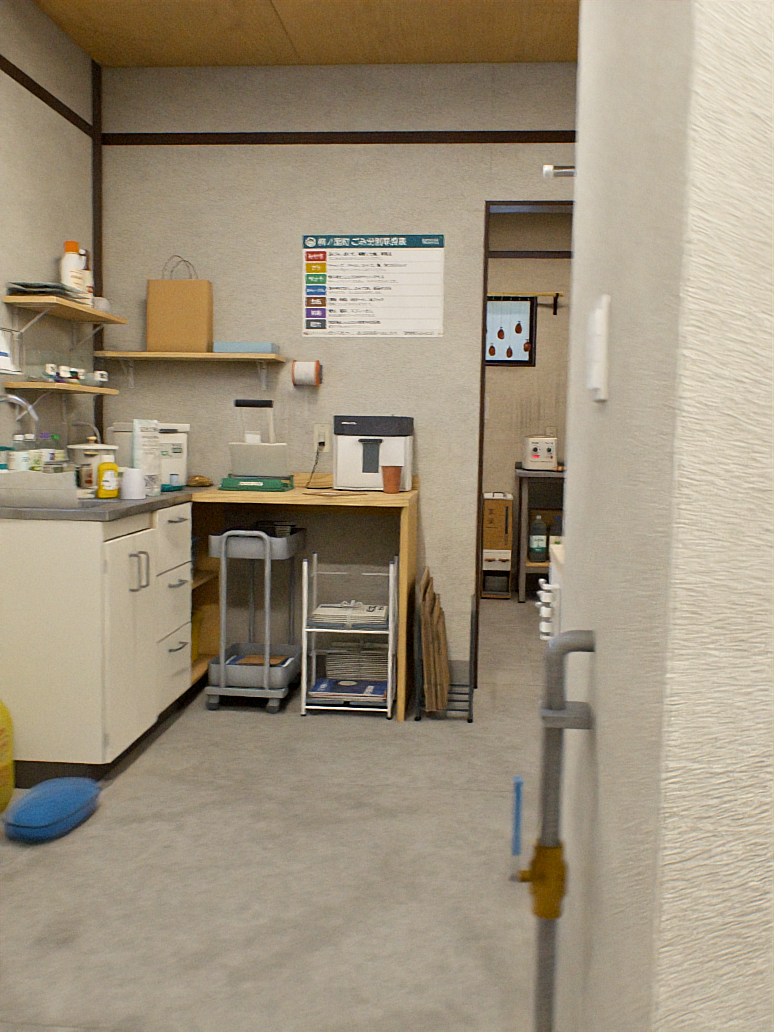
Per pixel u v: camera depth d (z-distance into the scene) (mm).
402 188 4119
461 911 2283
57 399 3845
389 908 2291
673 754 747
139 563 3085
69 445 3761
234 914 2249
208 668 3855
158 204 4211
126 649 3077
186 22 3700
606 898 1033
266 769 3206
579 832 1305
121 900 2305
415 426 4196
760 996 757
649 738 807
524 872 1232
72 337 3970
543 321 6777
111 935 2146
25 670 2958
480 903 2324
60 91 3799
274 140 4143
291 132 4134
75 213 3967
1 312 3380
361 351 4189
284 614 4312
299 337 4207
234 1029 1820
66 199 3879
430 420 4189
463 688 4262
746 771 743
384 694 3831
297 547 3963
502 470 6885
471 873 2480
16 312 3478
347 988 1960
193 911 2259
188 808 2867
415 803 2938
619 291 1055
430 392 4179
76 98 3948
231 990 1946
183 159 4186
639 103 949
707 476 728
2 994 1917
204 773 3158
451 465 4197
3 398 3110
